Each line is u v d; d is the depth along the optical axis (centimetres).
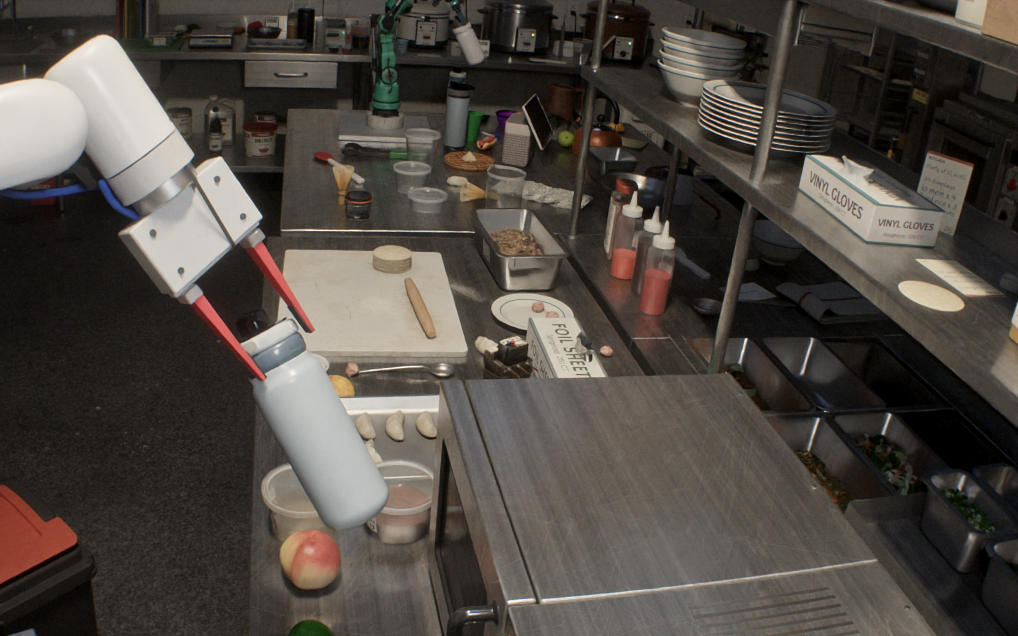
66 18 477.5
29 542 167.8
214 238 75.0
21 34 473.4
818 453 169.8
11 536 168.7
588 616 75.1
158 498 262.6
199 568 238.3
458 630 78.8
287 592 114.9
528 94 569.3
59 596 170.4
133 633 212.6
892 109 529.5
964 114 367.5
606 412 105.7
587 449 98.3
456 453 98.2
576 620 74.5
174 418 302.1
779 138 155.9
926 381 189.7
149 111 68.5
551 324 178.7
